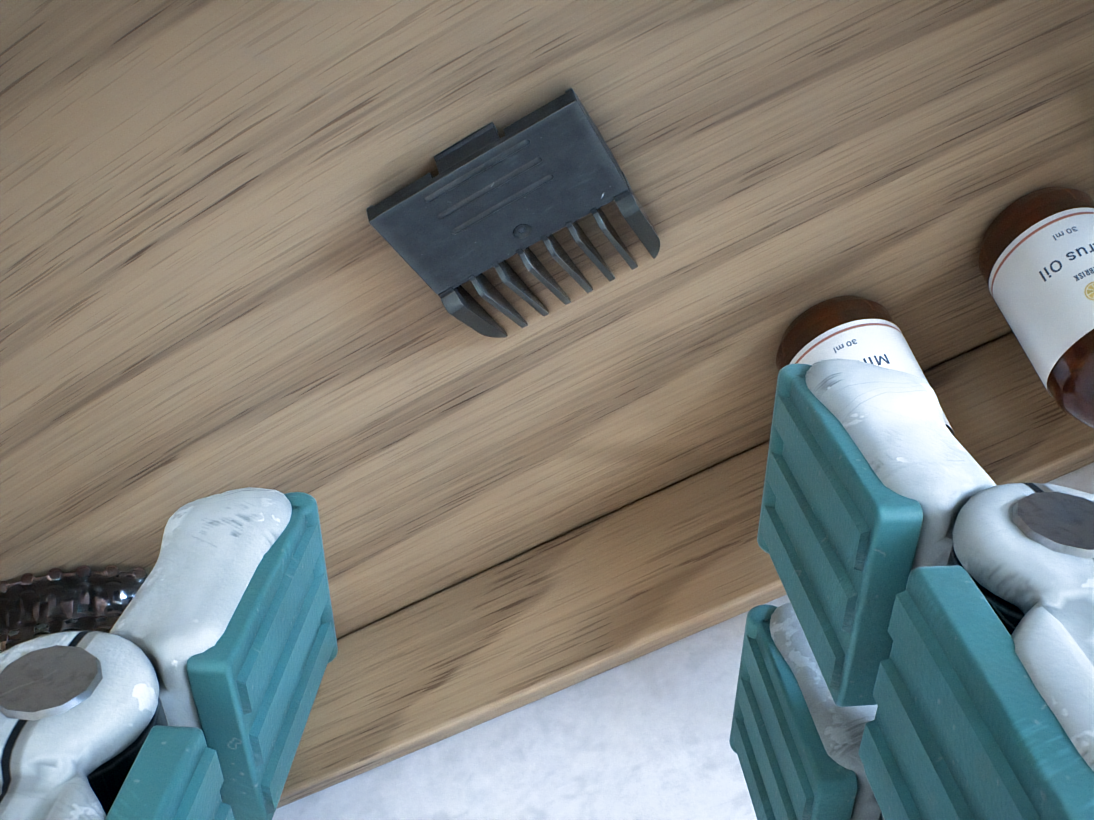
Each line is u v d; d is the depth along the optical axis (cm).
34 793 6.5
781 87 19.7
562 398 26.7
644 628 30.5
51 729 6.8
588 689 31.9
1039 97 21.5
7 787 6.6
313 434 25.1
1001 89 21.1
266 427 24.4
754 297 25.2
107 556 27.0
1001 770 5.3
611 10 17.2
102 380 21.5
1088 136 23.0
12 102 15.5
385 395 24.6
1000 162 23.1
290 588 8.8
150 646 7.7
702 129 20.1
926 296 26.9
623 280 23.4
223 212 18.7
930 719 6.3
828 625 8.1
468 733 32.9
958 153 22.5
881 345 24.9
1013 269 24.0
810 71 19.5
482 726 32.8
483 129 18.7
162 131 16.8
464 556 32.3
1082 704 5.4
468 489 29.1
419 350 23.6
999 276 24.6
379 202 19.6
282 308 21.3
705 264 23.7
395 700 32.9
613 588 31.3
